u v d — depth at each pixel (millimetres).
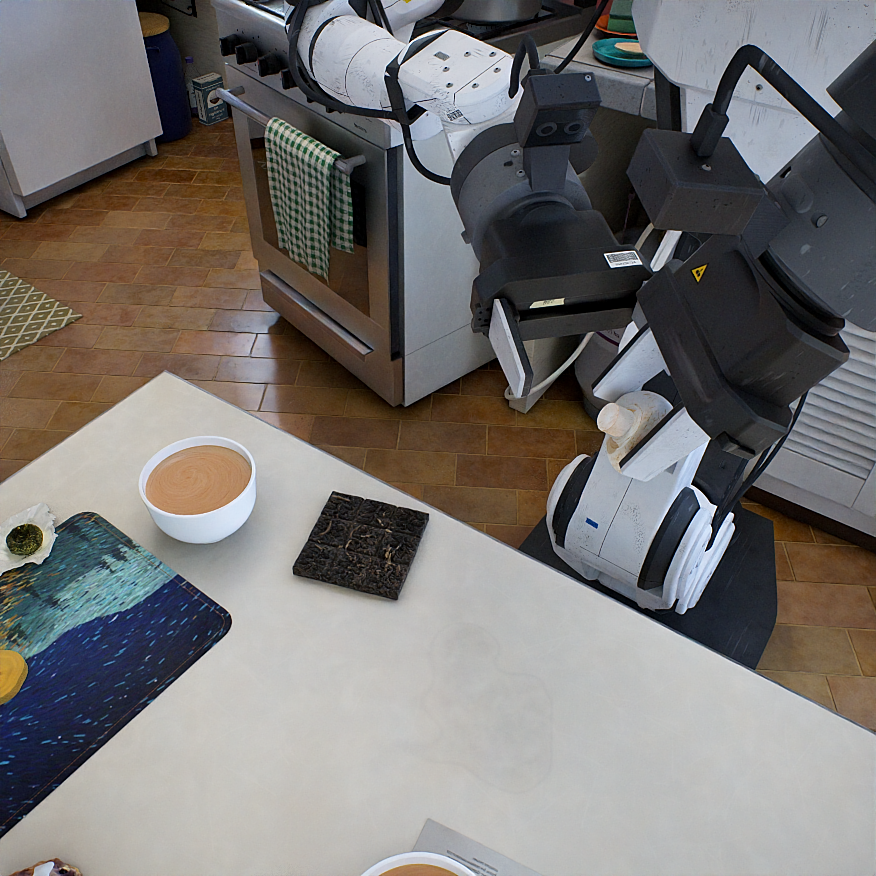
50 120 2632
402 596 740
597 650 703
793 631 1637
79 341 2285
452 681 680
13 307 2389
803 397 1113
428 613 727
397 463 1960
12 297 2426
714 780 623
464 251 1889
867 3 637
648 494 1006
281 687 673
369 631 713
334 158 1615
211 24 3178
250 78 1845
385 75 652
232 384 2161
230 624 715
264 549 776
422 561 769
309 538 774
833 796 616
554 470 1951
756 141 779
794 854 585
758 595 1491
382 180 1628
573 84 497
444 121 623
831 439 1652
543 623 722
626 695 673
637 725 654
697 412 403
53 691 666
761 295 387
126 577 749
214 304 2424
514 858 580
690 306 427
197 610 724
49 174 2703
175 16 3260
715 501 1452
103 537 782
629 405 486
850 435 1624
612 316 556
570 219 553
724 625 1444
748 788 619
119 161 3021
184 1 3188
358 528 784
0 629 707
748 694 675
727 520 1399
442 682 679
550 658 697
